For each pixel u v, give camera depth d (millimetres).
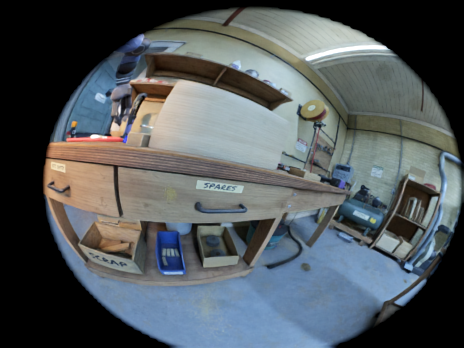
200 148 305
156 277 273
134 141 166
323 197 626
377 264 645
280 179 333
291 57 743
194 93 222
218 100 266
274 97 820
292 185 372
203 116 270
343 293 383
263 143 401
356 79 743
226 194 274
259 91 762
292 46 536
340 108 1691
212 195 256
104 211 119
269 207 368
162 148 249
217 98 262
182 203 226
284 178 340
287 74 882
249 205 323
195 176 222
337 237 1460
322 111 933
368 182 1689
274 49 592
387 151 1302
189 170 204
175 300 254
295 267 795
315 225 1835
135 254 258
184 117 245
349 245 1215
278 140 428
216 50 415
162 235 514
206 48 355
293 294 473
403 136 865
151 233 559
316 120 1113
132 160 137
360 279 494
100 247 171
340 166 1916
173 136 252
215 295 400
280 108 1058
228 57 524
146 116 523
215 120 292
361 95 1084
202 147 307
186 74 478
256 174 285
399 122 864
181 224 652
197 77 541
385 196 1339
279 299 428
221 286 492
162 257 407
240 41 393
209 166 221
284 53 671
